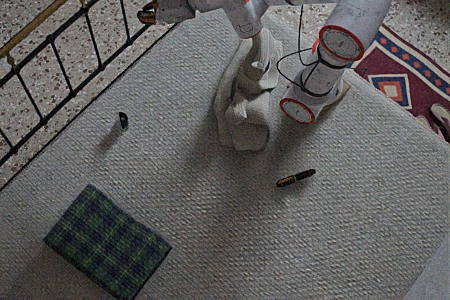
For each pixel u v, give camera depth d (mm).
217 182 1895
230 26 2114
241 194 1889
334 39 1408
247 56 2027
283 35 2115
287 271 1789
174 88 2028
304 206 1869
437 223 1851
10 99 2601
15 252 1794
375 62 2701
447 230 1843
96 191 1802
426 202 1878
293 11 2804
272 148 1942
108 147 1931
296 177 1878
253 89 1932
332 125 1978
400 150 1947
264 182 1896
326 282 1778
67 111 2583
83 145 1941
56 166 1913
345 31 1360
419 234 1839
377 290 1769
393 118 1990
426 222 1862
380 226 1856
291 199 1877
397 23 2794
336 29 1372
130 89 2023
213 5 1663
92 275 1736
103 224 1787
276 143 1950
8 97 2605
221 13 2147
